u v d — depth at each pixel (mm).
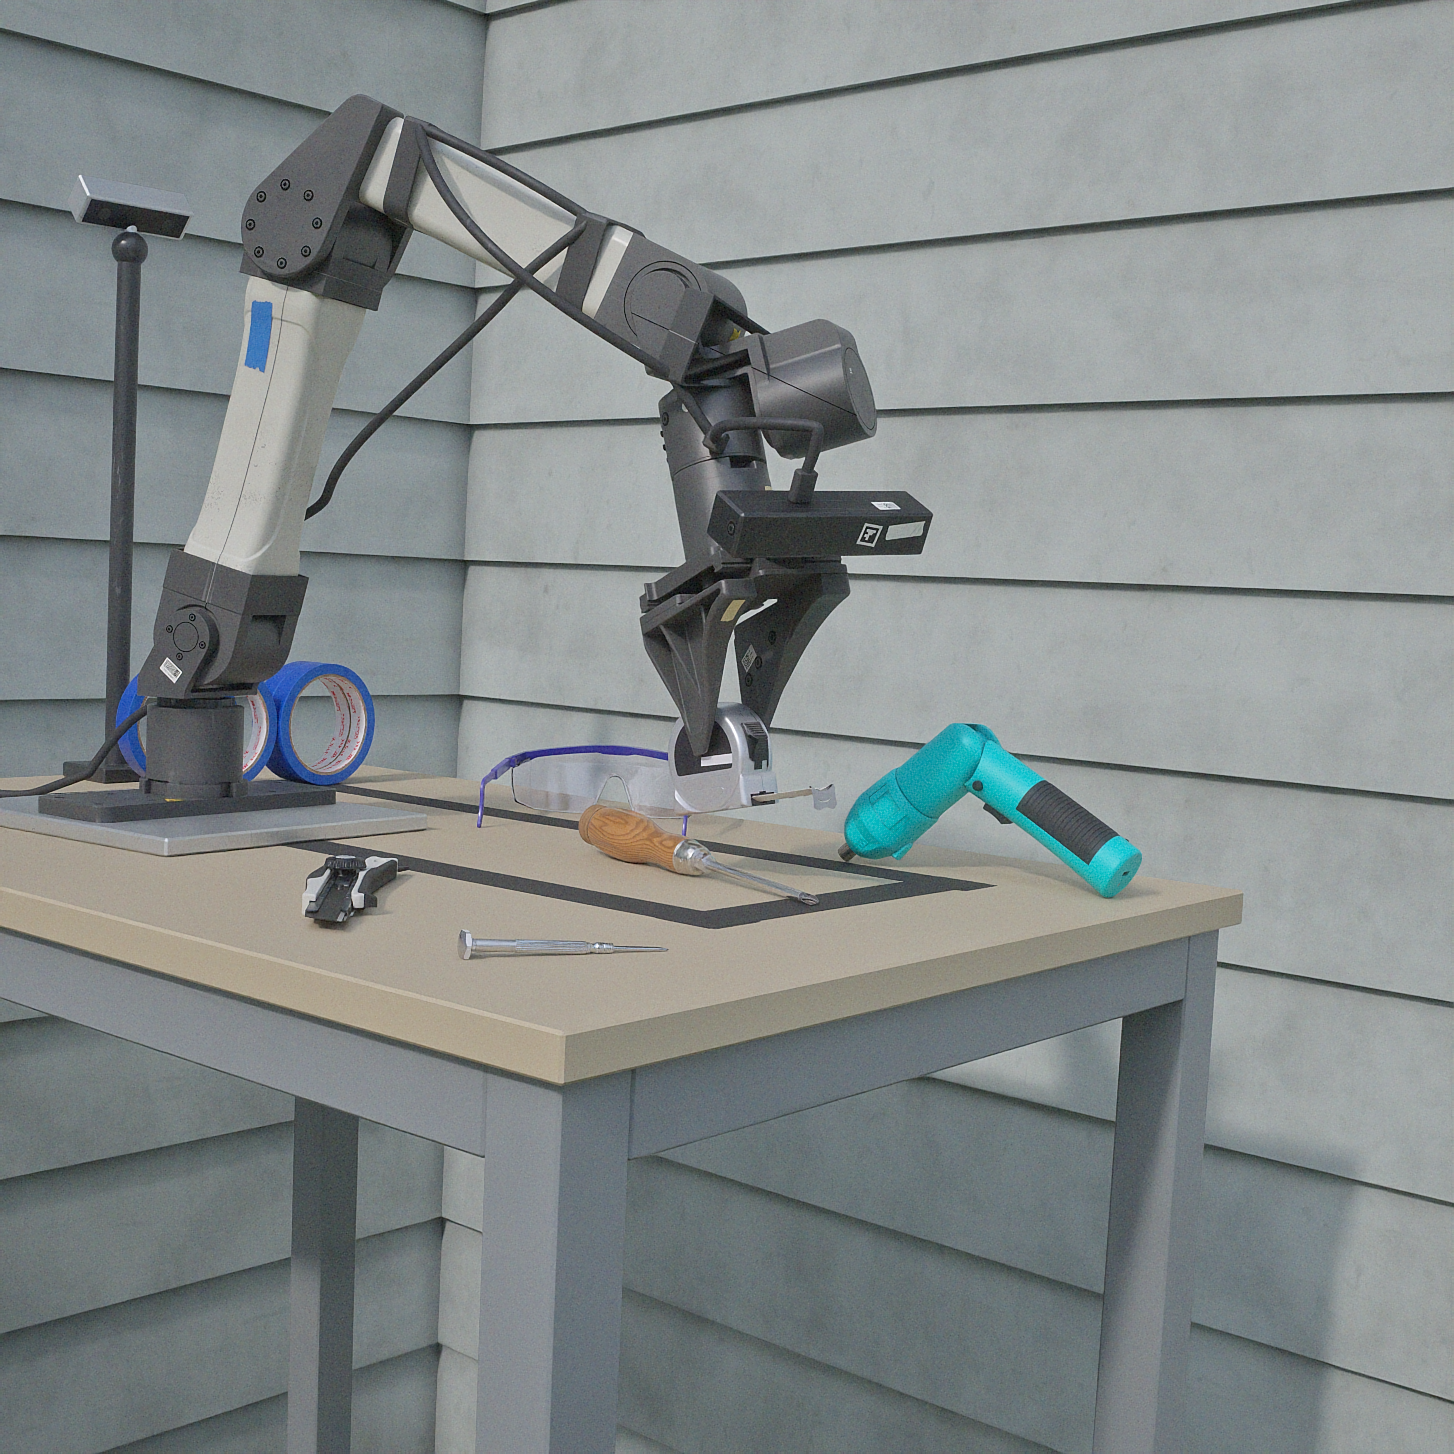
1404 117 1441
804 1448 1872
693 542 1097
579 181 2038
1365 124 1462
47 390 1781
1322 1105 1507
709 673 1091
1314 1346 1512
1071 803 1140
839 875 1173
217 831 1155
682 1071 799
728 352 1094
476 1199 2186
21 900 974
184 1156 1965
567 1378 760
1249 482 1537
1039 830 1141
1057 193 1644
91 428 1816
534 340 2089
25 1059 1820
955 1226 1743
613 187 2004
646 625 1121
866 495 1049
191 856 1126
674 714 1957
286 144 1951
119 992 937
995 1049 992
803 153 1834
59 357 1779
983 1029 981
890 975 893
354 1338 2145
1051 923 1030
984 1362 1728
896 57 1752
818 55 1814
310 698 2037
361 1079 820
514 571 2125
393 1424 2201
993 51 1681
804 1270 1868
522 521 2105
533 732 2109
